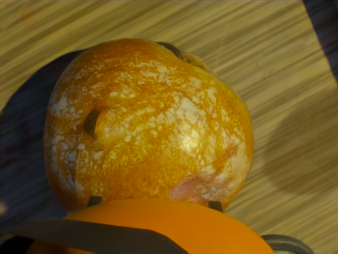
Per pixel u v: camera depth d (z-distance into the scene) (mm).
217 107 198
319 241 278
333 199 272
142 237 85
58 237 97
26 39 230
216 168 196
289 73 251
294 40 247
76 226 104
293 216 271
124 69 192
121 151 185
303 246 268
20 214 250
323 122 260
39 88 236
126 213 116
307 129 260
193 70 206
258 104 253
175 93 190
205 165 191
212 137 193
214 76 211
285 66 250
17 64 232
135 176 185
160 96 188
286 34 246
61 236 97
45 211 252
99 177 189
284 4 242
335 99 258
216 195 208
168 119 186
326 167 267
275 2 241
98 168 188
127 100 187
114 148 185
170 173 186
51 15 229
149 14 235
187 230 110
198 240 107
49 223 113
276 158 261
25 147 242
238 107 211
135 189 187
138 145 185
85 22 232
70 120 195
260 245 119
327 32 248
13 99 236
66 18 230
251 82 249
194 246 104
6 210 249
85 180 192
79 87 195
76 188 197
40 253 111
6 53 230
